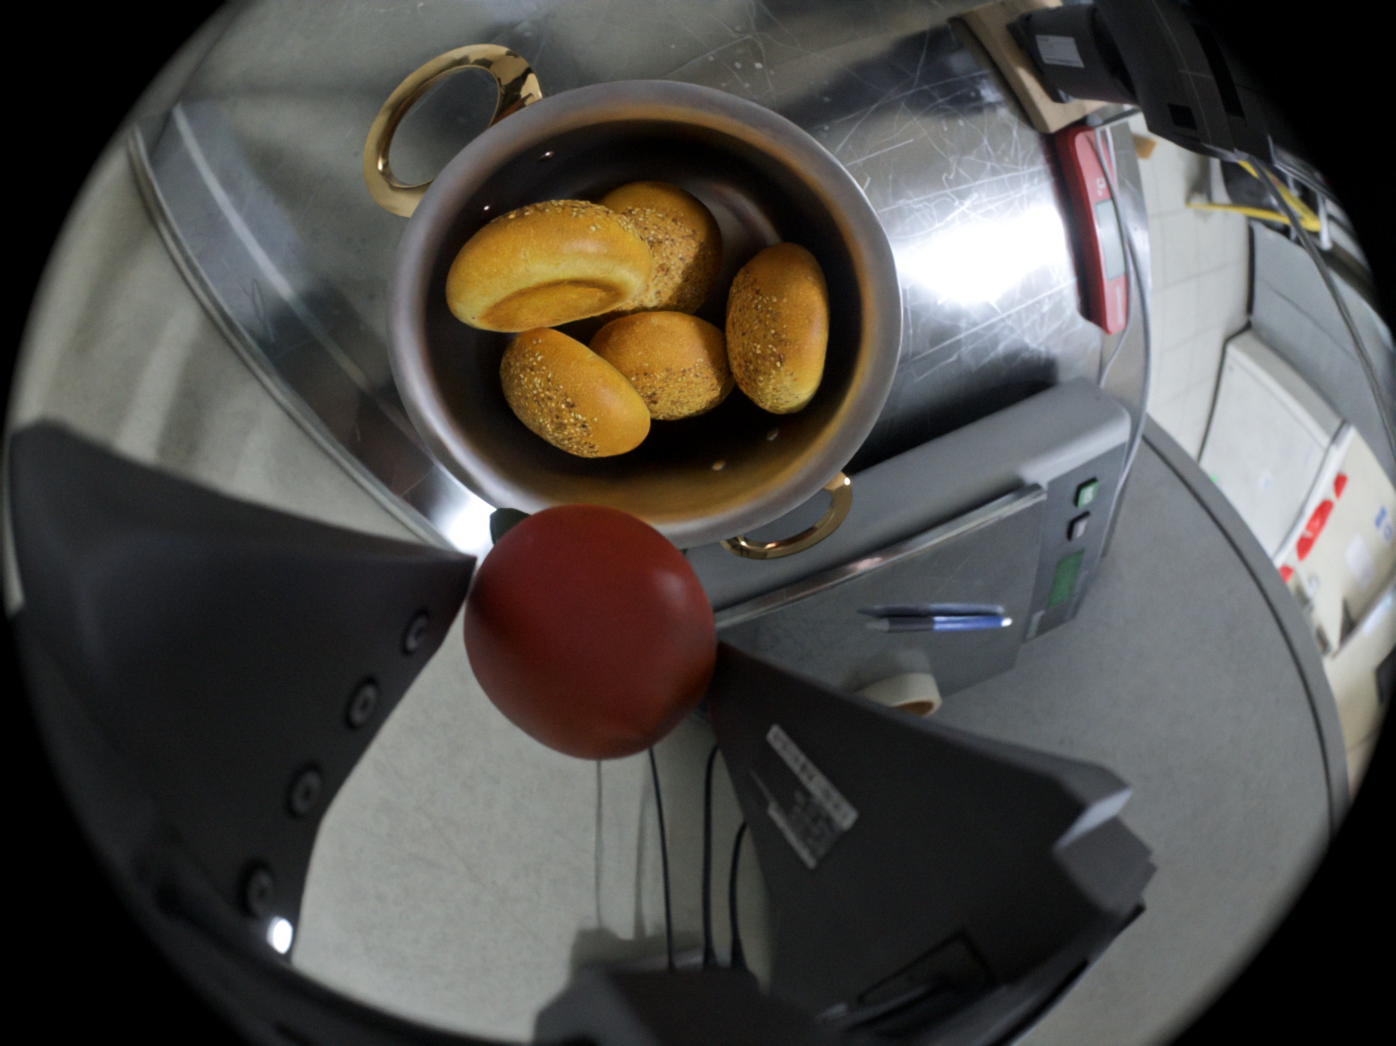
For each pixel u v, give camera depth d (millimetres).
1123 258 159
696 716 471
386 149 86
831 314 175
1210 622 280
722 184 168
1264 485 841
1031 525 216
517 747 251
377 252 168
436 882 146
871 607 258
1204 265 699
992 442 234
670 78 131
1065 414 213
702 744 468
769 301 149
